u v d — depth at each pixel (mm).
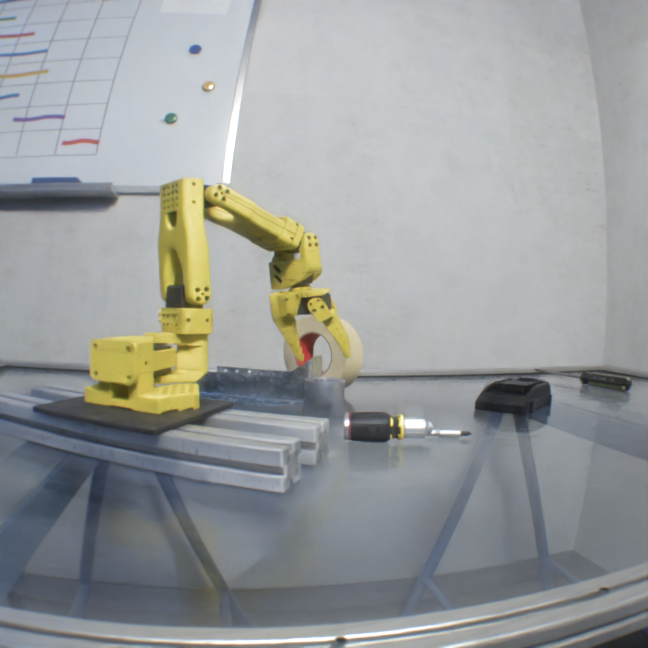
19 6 890
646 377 995
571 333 1315
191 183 466
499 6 1260
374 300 1175
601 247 1339
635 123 1195
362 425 498
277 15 1096
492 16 1253
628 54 1174
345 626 166
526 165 1275
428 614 177
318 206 1138
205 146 1056
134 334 1037
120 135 1003
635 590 182
